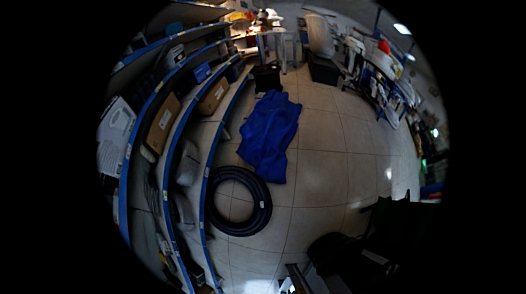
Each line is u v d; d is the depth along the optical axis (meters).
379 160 0.733
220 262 0.376
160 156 0.358
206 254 0.282
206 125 0.752
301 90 1.221
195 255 0.216
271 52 2.138
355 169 0.758
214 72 0.669
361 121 0.968
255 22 0.685
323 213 0.647
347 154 0.829
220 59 0.727
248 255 0.497
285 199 0.736
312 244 0.511
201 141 0.691
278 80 1.099
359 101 1.121
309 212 0.669
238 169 0.779
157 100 0.334
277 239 0.587
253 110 0.940
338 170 0.781
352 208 0.607
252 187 0.723
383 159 0.723
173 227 0.333
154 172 0.313
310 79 1.340
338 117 1.007
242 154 0.903
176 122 0.447
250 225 0.592
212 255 0.423
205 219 0.663
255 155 0.878
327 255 0.242
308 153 0.873
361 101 1.123
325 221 0.611
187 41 0.233
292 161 0.857
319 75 1.183
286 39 3.434
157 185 0.274
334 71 1.033
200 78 0.573
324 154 0.854
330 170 0.791
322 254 0.288
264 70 0.993
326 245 0.368
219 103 0.842
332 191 0.715
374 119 0.970
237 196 0.767
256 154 0.877
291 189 0.764
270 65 1.052
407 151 0.565
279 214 0.688
